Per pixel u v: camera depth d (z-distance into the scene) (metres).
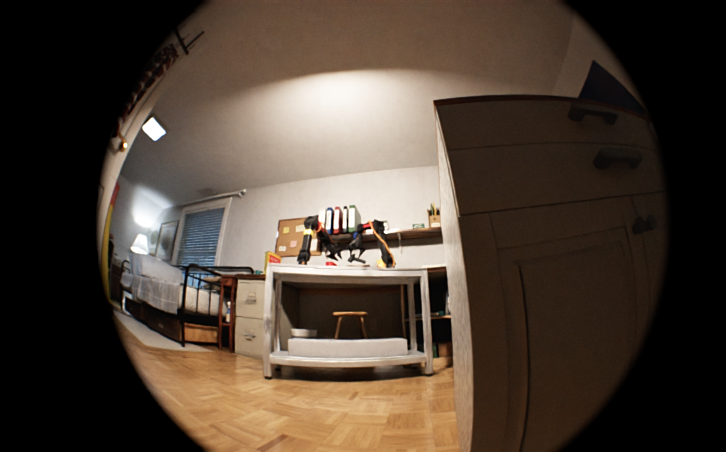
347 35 1.346
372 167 2.881
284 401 0.767
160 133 1.736
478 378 0.262
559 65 1.370
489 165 0.376
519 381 0.248
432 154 2.675
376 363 1.258
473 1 1.033
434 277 2.035
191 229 3.074
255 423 0.487
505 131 0.395
